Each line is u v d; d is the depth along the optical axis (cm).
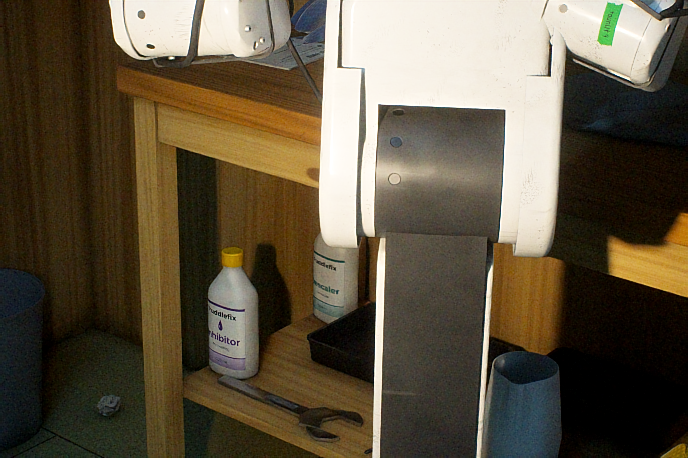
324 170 131.4
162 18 125.6
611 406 230.5
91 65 303.4
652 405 230.8
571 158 177.9
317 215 274.3
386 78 131.2
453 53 130.1
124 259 314.6
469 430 144.7
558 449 209.1
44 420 287.8
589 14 126.4
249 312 233.3
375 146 132.2
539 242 133.0
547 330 247.7
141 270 226.0
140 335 318.5
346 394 233.7
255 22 126.9
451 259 136.5
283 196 278.6
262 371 240.7
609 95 202.7
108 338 322.8
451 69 130.5
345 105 130.6
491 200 131.8
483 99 131.0
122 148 304.6
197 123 209.4
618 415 218.7
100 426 286.0
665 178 171.7
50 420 287.8
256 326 235.9
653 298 232.4
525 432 204.3
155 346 229.1
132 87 213.0
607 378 235.3
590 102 199.3
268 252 285.5
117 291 319.3
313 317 260.7
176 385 233.3
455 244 135.8
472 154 131.5
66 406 293.3
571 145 182.7
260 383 236.7
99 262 320.4
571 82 208.6
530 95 129.2
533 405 203.3
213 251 295.6
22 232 303.8
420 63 130.6
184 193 296.2
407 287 138.3
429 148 131.8
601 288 238.3
